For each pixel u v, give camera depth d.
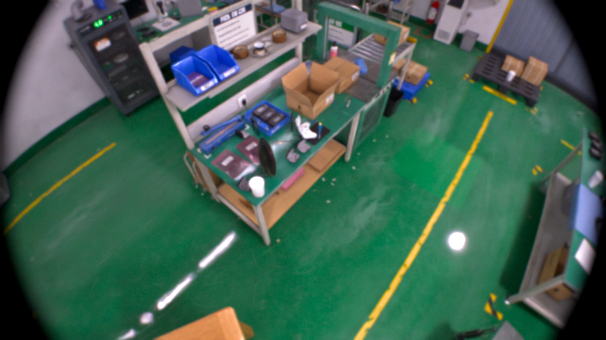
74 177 2.765
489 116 3.340
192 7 3.217
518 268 2.170
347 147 2.710
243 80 3.757
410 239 2.363
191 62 1.567
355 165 2.857
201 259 2.258
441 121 3.267
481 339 1.431
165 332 1.907
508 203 2.567
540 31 3.706
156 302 2.037
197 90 1.464
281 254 2.288
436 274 2.173
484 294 2.057
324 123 2.101
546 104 3.545
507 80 3.620
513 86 3.582
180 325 1.943
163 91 1.512
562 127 3.261
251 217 2.282
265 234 2.128
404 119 3.281
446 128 3.195
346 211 2.531
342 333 1.925
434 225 2.440
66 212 2.502
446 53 4.255
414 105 3.441
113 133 3.162
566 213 2.245
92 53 2.540
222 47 1.666
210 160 1.881
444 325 1.933
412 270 2.199
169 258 2.257
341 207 2.557
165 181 2.736
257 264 2.237
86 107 3.262
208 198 2.617
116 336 1.865
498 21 3.894
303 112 2.121
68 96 3.001
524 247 2.283
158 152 2.971
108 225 2.430
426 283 2.132
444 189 2.674
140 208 2.546
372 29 2.039
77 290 2.053
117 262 2.220
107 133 3.165
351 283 2.144
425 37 4.564
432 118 3.297
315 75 2.201
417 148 3.000
